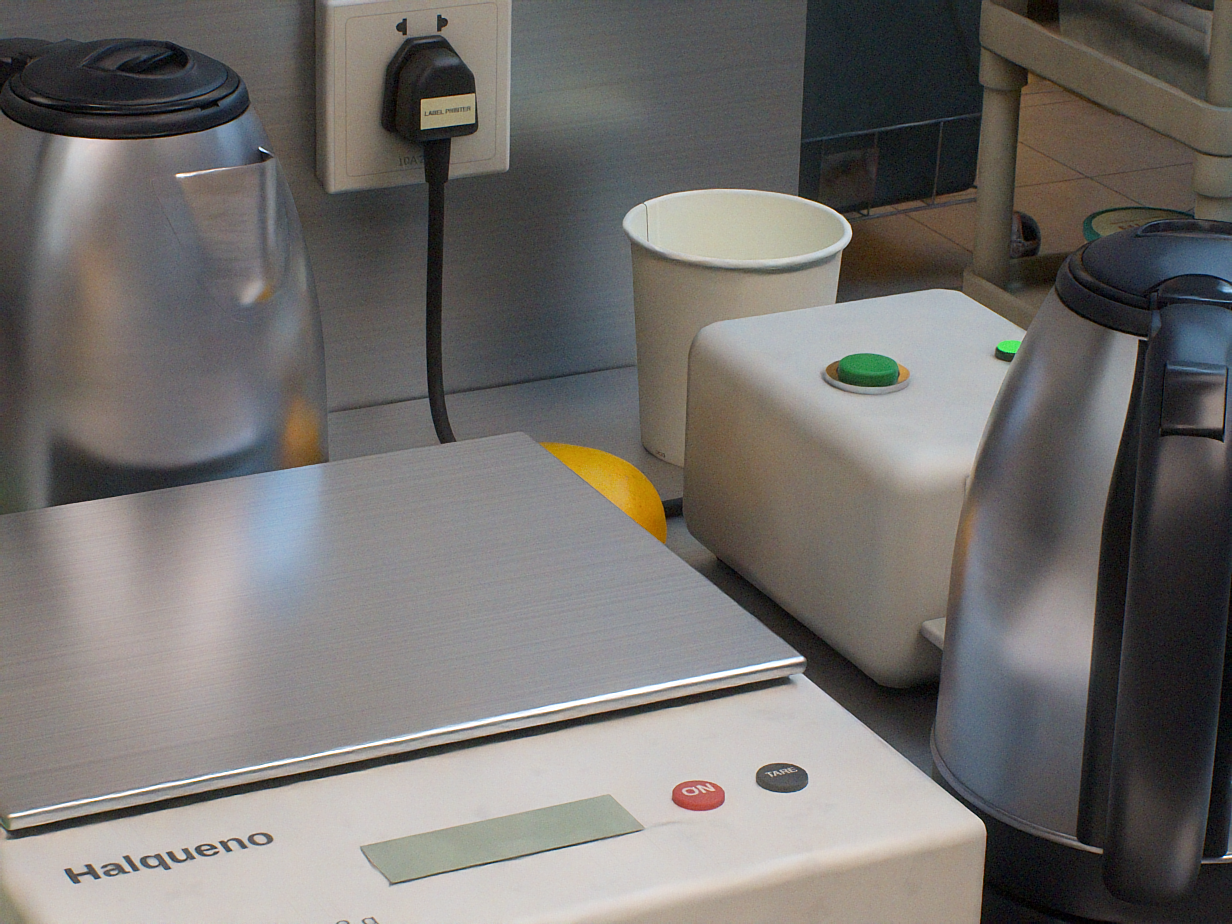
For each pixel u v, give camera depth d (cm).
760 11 163.8
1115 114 499.2
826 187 415.4
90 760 109.0
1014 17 362.1
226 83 131.0
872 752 112.9
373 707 112.7
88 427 129.1
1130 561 106.6
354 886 104.3
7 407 129.9
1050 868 116.3
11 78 131.3
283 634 117.5
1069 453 112.8
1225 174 336.9
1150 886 111.6
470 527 125.9
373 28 153.2
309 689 113.8
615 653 116.8
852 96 414.3
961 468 132.2
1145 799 108.2
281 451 132.6
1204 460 106.0
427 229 160.2
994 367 140.1
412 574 122.1
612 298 165.8
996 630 115.6
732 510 142.7
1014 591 114.7
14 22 148.1
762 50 164.6
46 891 103.6
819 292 153.5
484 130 157.3
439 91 152.6
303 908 103.1
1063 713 114.3
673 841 107.3
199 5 151.5
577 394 163.8
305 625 118.2
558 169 162.1
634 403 163.0
